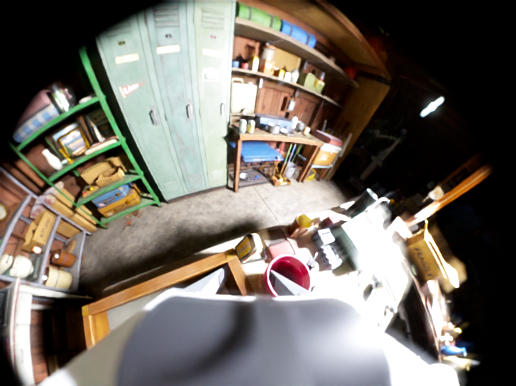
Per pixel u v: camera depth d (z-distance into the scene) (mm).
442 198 424
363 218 541
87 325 189
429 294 464
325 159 1593
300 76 702
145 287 272
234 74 691
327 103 1065
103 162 780
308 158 1576
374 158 1571
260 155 1263
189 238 1262
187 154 1007
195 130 835
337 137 1444
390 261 537
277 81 778
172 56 280
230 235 1336
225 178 1493
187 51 283
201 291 86
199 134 884
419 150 1953
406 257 611
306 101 1138
